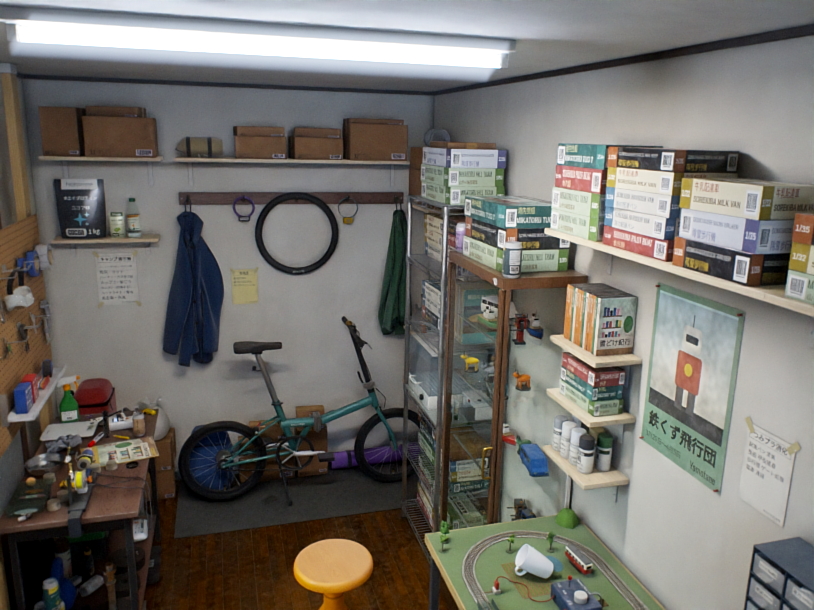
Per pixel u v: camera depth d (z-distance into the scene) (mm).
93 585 2877
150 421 3276
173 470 3927
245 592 3166
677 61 1930
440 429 3091
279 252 4025
